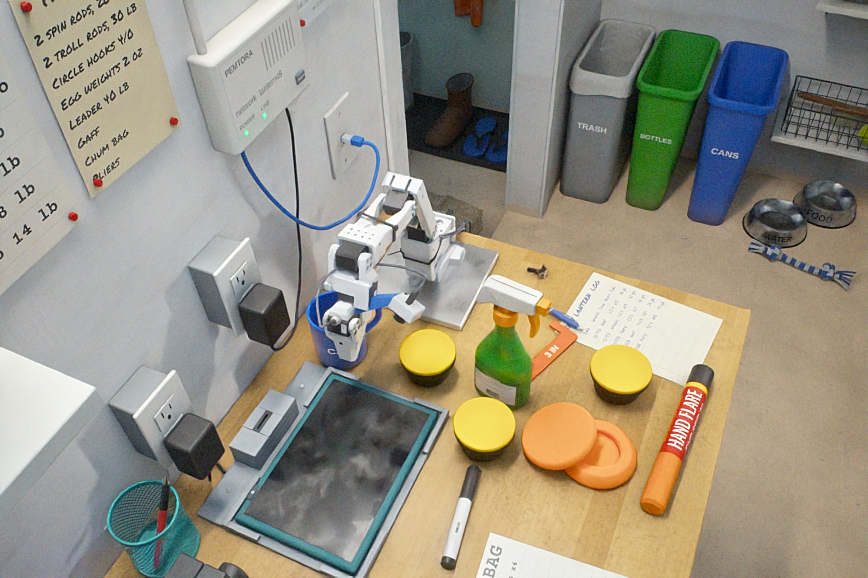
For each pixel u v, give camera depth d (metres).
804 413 2.084
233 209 0.951
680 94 2.291
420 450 1.013
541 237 2.614
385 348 1.144
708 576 1.789
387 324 1.177
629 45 2.636
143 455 0.928
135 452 0.912
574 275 1.233
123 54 0.714
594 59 2.649
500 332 0.965
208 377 1.009
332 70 1.077
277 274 1.096
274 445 1.020
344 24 1.072
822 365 2.192
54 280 0.719
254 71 0.851
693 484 0.970
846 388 2.133
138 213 0.797
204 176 0.880
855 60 2.377
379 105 1.247
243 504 0.959
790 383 2.154
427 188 2.826
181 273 0.892
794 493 1.923
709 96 2.277
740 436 2.044
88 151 0.709
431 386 1.080
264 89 0.877
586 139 2.552
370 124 1.236
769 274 2.446
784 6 2.362
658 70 2.625
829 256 2.490
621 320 1.161
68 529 0.839
